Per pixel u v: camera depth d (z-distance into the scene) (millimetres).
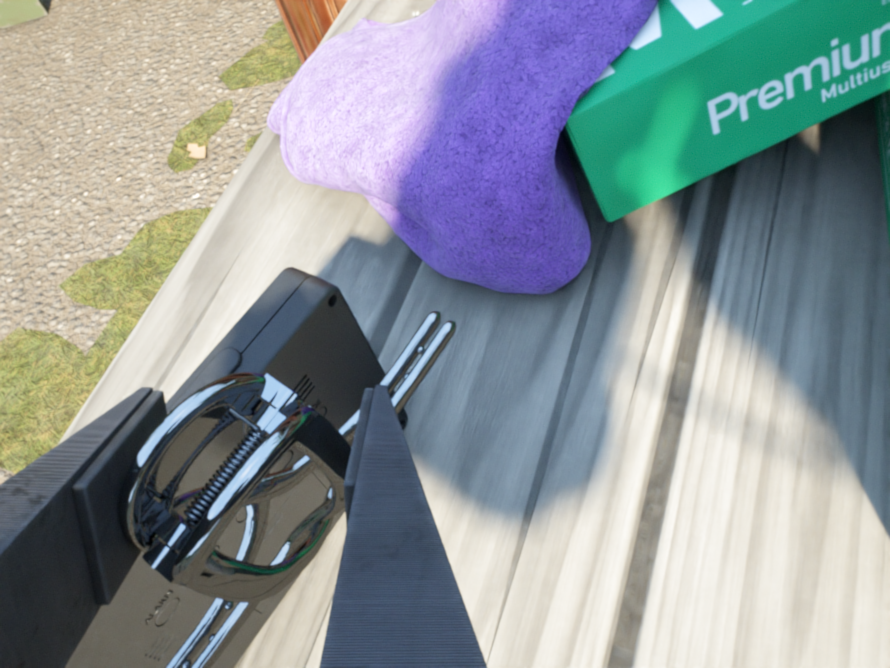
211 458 233
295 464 158
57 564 101
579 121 293
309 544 142
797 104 303
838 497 276
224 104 1464
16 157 1523
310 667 285
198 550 109
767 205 358
